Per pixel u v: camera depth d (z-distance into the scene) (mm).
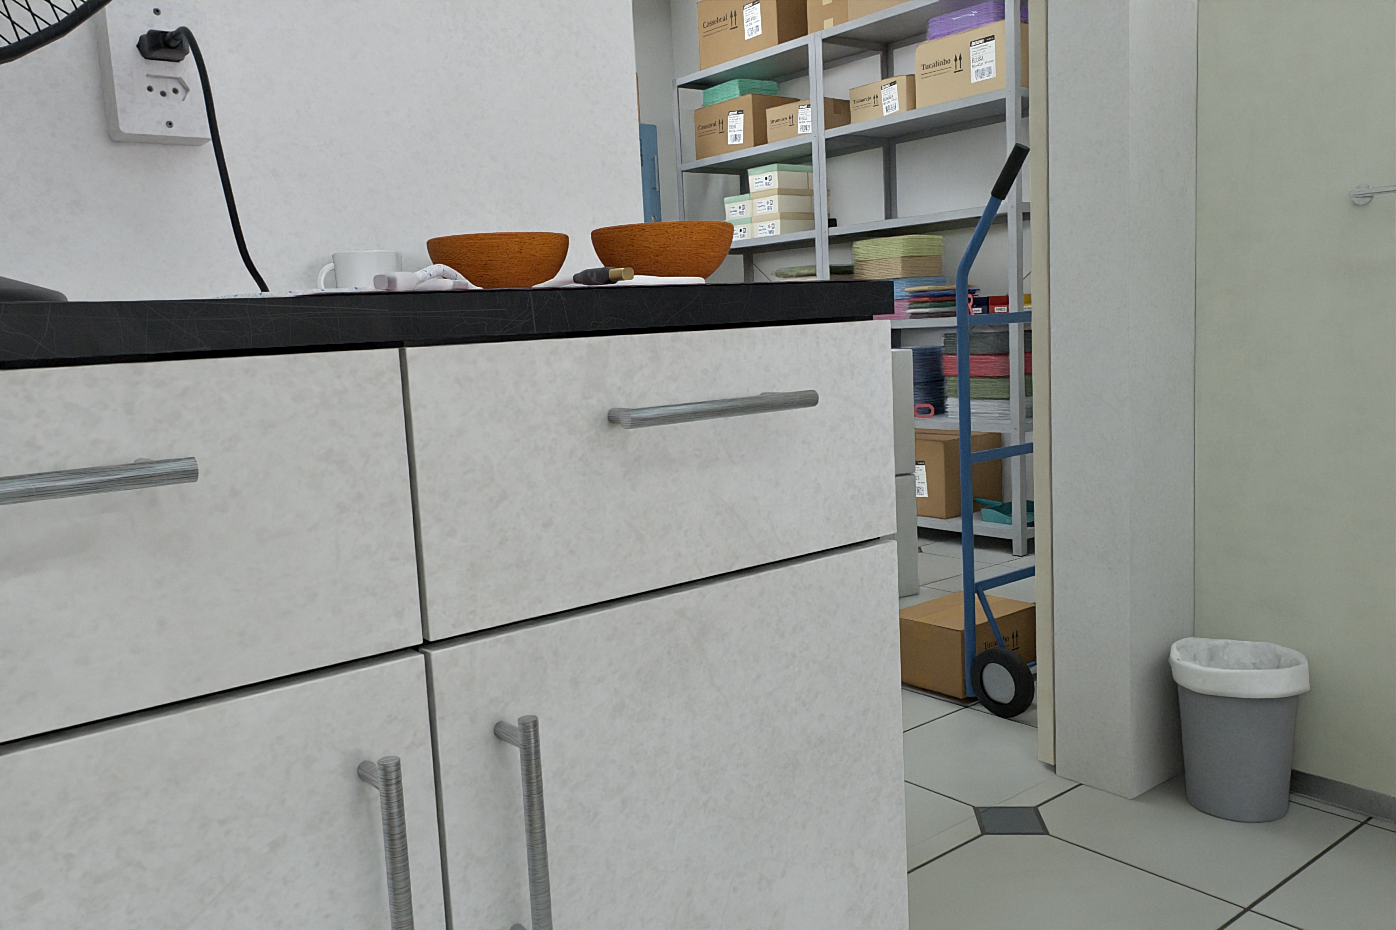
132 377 534
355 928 622
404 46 1070
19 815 517
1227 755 1873
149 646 546
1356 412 1830
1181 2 1921
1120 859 1781
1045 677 2112
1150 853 1796
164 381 542
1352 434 1839
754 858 808
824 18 4460
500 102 1137
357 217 1052
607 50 1212
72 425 519
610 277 717
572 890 711
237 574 570
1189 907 1633
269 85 996
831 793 854
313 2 1015
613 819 727
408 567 627
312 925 606
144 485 505
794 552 813
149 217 942
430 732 653
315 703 599
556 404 680
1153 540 1982
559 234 934
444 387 634
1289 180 1869
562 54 1178
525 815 646
